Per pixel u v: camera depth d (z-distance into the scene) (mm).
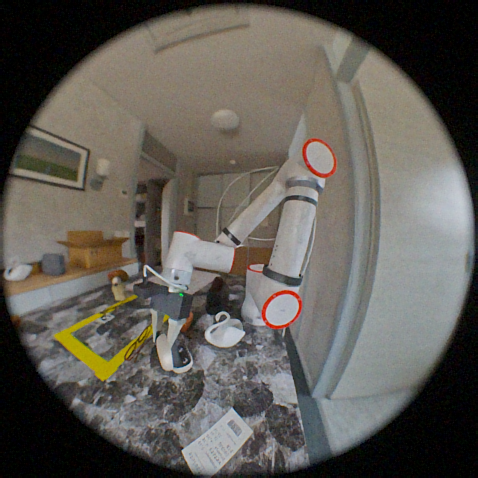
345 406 457
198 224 2752
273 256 343
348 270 520
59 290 407
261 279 354
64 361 169
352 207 503
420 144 351
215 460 88
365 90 386
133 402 151
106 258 746
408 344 414
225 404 180
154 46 431
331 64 420
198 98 926
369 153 457
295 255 311
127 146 1042
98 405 122
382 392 443
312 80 675
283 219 341
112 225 1020
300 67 594
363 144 452
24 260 386
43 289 338
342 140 528
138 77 624
